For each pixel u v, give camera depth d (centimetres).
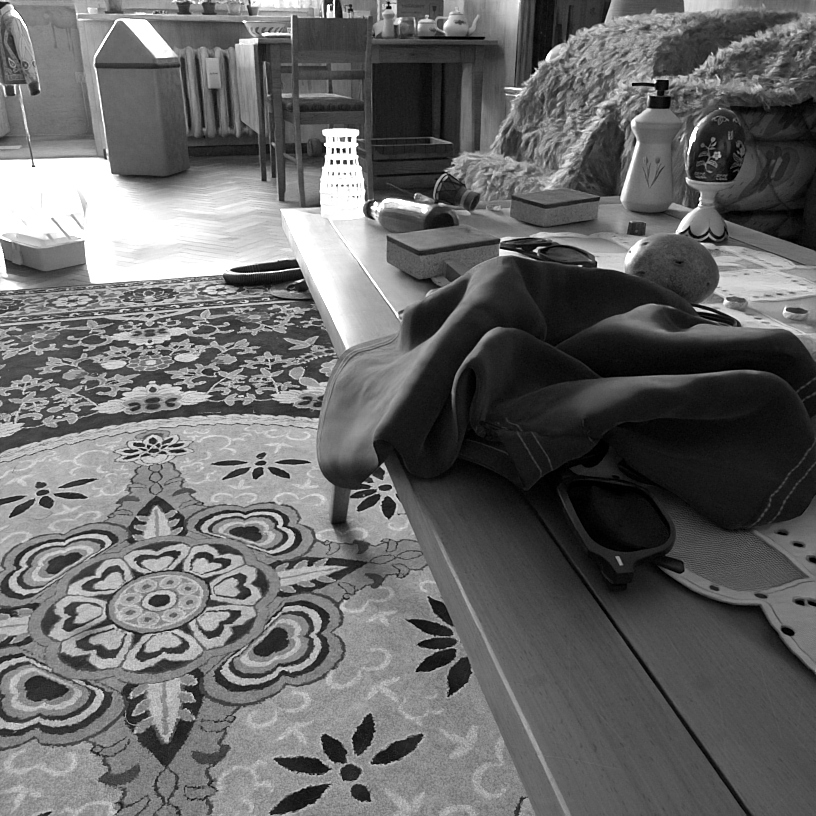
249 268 266.1
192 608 110.6
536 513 40.5
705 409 40.2
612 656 30.8
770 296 74.6
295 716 92.9
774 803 24.9
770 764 26.3
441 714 93.3
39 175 474.5
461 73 454.5
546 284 57.7
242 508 134.5
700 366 45.2
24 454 151.7
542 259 85.0
